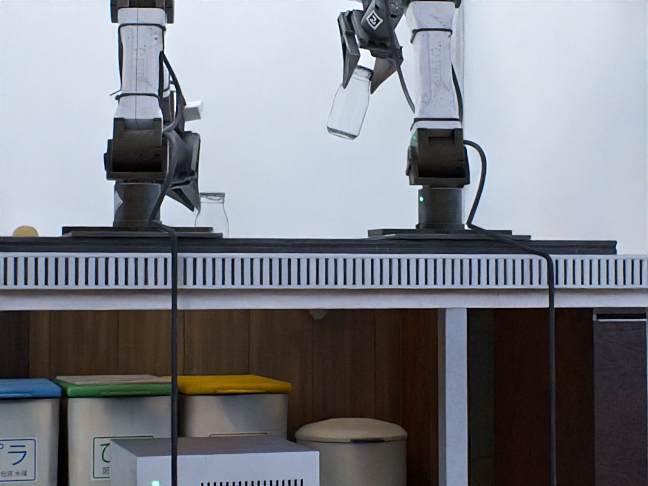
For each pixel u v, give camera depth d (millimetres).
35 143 2972
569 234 2678
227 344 3856
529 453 3471
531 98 2841
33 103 2974
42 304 2015
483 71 3074
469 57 3150
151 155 2130
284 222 3093
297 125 3106
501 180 2979
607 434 3150
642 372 3173
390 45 2661
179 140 2605
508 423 3594
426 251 2154
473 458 4004
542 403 3400
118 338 3790
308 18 3120
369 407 3940
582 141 2630
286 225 3094
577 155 2648
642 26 2422
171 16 2279
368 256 2088
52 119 2982
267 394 3437
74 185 2989
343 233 3123
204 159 3056
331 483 3597
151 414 3373
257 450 2543
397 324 3966
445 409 3110
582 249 2215
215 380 3547
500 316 3646
